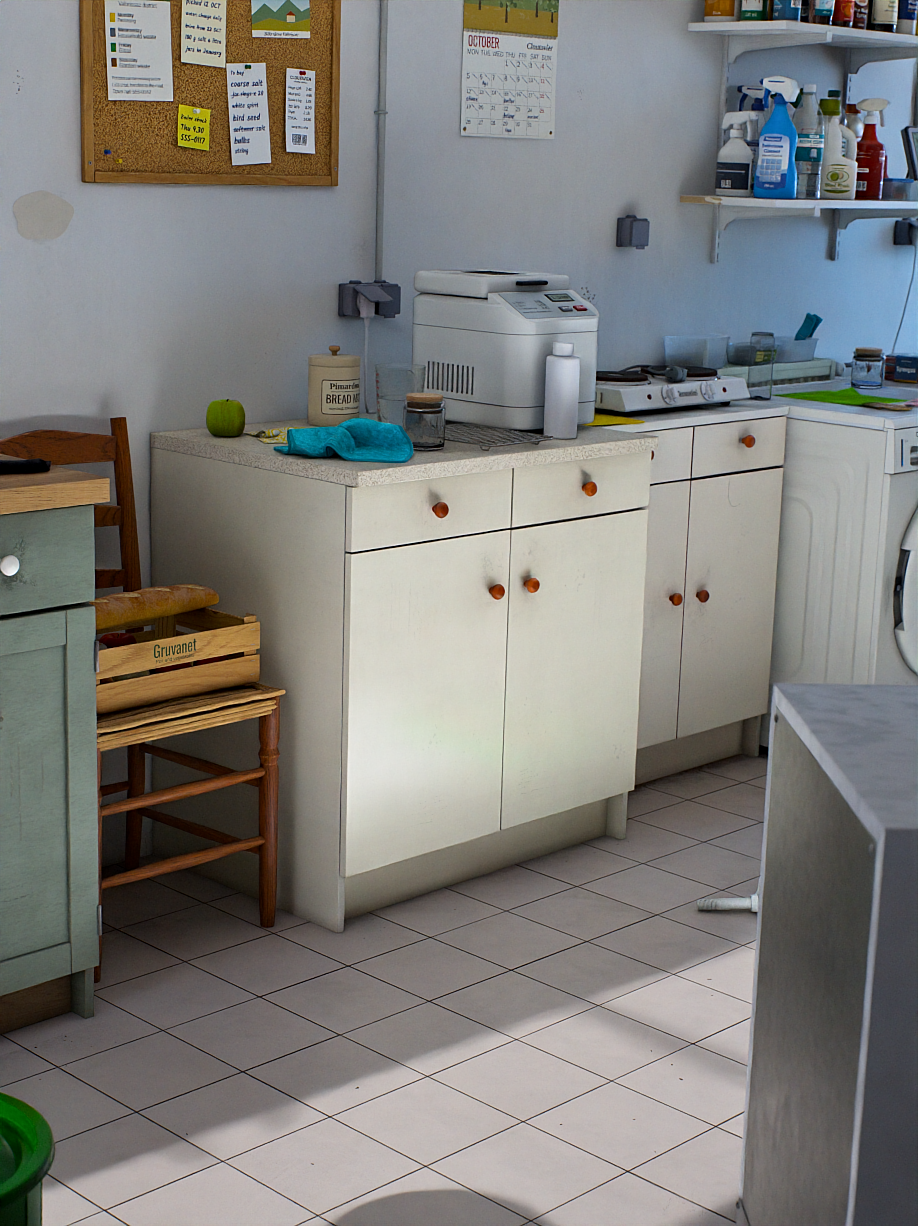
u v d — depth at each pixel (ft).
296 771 12.194
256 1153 9.438
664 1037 10.824
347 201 13.605
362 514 11.578
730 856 13.697
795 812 6.670
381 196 13.732
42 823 10.349
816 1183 6.265
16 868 10.283
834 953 6.090
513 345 12.946
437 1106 9.959
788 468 15.560
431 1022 10.925
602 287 15.614
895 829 5.542
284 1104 9.933
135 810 12.828
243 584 12.303
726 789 15.169
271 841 12.060
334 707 11.861
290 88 13.030
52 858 10.434
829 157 16.120
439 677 12.282
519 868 13.344
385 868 12.522
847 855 5.953
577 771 13.399
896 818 5.624
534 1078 10.294
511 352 12.960
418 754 12.272
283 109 13.034
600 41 15.099
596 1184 9.244
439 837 12.542
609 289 15.677
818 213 15.763
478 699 12.571
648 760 15.255
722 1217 8.987
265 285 13.230
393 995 11.262
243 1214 8.892
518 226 14.828
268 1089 10.087
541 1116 9.888
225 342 13.078
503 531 12.458
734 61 16.121
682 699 15.104
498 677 12.668
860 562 15.215
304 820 12.205
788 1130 6.680
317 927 12.221
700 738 15.681
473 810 12.725
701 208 16.303
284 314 13.390
